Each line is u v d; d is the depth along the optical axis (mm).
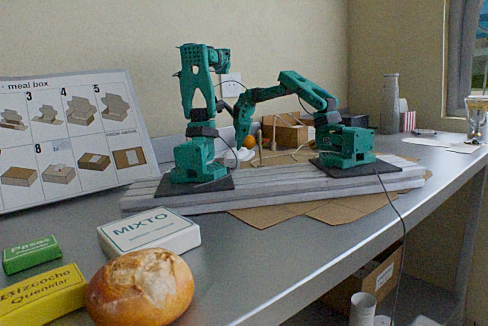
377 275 1098
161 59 892
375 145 959
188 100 590
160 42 882
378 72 1328
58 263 384
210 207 520
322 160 602
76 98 700
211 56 593
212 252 401
